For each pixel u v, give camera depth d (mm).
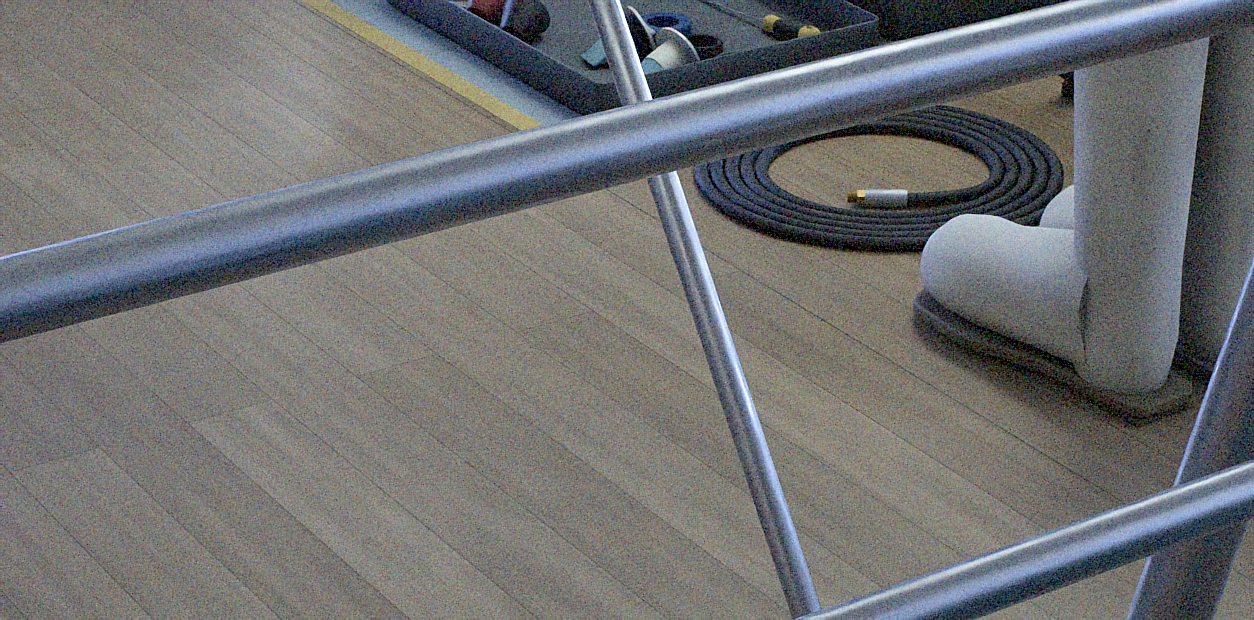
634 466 2377
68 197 2867
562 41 3219
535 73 3091
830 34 3121
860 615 357
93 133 3011
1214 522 383
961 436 2416
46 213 2833
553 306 2640
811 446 2404
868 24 3143
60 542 2277
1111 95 2332
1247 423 670
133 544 2273
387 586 2215
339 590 2210
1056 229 2496
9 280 440
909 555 2248
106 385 2511
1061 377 2477
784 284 2676
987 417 2445
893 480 2352
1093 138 2361
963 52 522
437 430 2434
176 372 2532
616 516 2305
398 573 2232
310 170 2919
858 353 2552
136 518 2309
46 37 3261
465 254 2740
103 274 446
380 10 3322
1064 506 2312
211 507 2323
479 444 2412
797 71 508
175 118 3044
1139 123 2330
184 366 2542
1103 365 2432
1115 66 2320
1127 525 376
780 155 2941
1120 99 2328
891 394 2483
